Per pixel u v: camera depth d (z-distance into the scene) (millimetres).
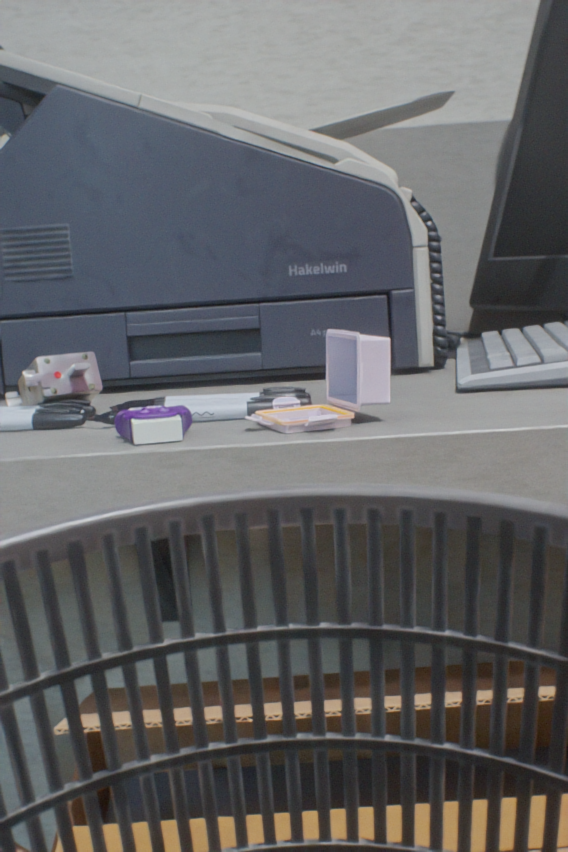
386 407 824
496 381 864
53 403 849
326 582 1457
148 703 807
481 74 1366
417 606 1456
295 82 1376
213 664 1478
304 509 398
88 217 1005
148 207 1002
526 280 1217
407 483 706
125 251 1008
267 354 1016
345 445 704
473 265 1376
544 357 866
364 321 1010
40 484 716
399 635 404
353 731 417
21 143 998
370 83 1373
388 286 1005
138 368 1021
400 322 1009
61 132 996
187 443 724
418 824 728
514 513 379
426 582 1451
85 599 393
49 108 993
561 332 1022
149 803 416
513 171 1285
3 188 1003
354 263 1003
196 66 1379
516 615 1452
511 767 400
